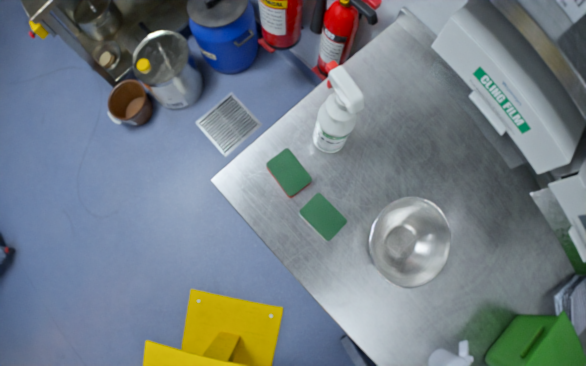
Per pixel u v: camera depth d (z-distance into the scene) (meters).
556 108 0.393
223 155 1.770
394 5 0.853
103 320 1.649
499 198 0.756
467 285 0.723
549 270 0.696
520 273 0.709
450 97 0.819
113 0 1.699
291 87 1.813
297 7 1.138
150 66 1.537
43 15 1.032
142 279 1.679
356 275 0.756
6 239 1.784
